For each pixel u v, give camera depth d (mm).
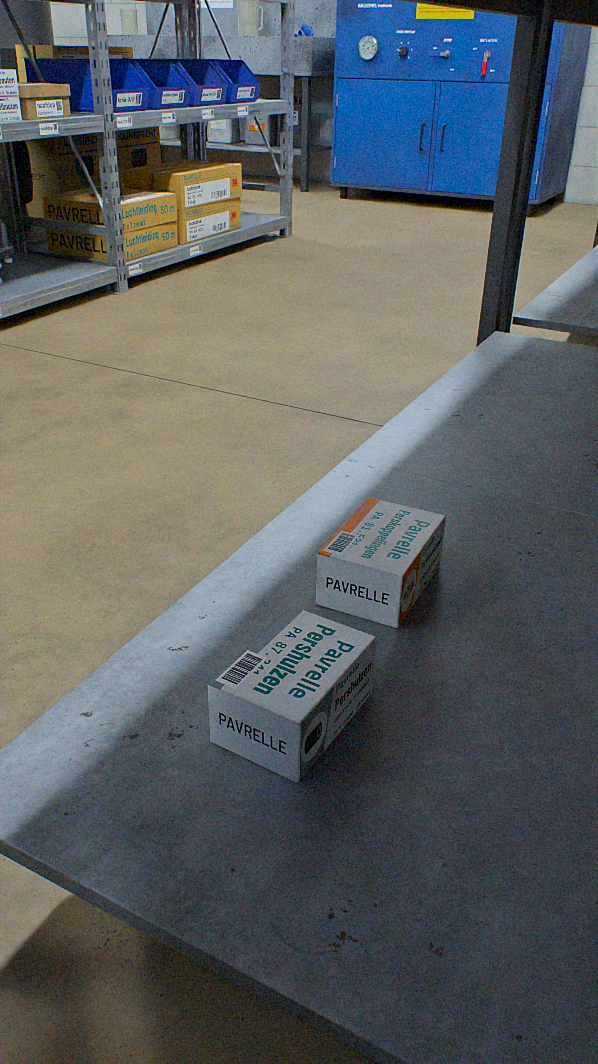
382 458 1303
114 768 735
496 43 4121
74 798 705
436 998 561
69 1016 746
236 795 711
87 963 789
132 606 1294
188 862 652
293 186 5283
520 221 1879
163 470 1711
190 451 1793
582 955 589
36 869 659
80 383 2145
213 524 1520
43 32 5181
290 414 1983
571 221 4324
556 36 3987
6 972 780
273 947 591
